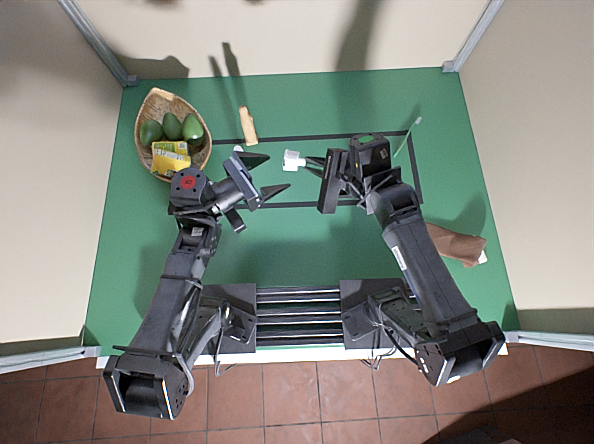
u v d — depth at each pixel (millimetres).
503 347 839
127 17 903
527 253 813
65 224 819
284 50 1032
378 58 1078
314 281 900
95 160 952
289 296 850
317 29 961
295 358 842
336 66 1106
